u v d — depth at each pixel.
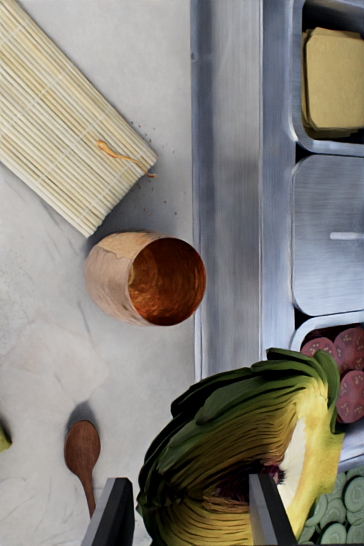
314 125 0.525
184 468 0.156
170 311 0.469
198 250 0.574
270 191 0.476
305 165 0.486
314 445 0.207
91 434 0.502
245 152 0.491
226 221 0.525
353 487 0.588
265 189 0.473
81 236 0.494
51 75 0.461
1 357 0.464
